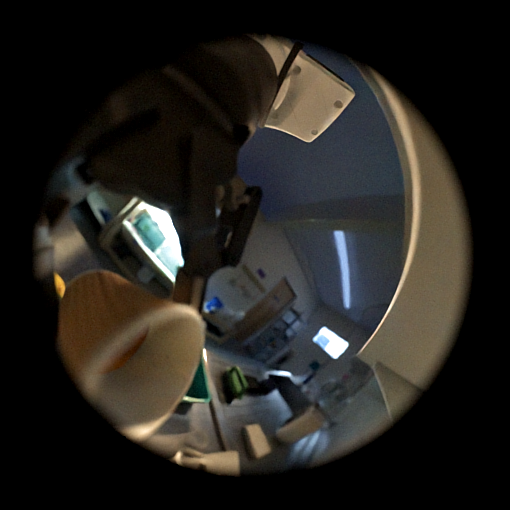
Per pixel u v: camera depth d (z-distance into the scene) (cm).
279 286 272.7
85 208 62.4
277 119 6.2
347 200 99.4
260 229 214.5
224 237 8.6
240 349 233.0
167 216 148.2
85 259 15.5
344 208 91.9
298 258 268.6
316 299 346.7
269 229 221.9
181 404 13.5
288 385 76.4
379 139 36.6
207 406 17.7
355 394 24.4
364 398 19.2
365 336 192.8
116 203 105.0
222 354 167.1
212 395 22.9
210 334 181.3
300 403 55.1
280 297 282.6
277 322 290.8
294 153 114.8
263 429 16.7
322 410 23.5
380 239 93.9
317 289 334.5
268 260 235.2
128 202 89.5
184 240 6.1
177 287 6.0
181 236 5.9
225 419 16.0
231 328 196.3
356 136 50.2
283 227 168.7
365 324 203.5
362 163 64.3
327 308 336.0
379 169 54.4
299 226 137.1
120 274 96.4
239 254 7.5
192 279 5.2
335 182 103.3
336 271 207.3
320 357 229.0
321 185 121.7
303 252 271.3
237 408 23.1
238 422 16.9
